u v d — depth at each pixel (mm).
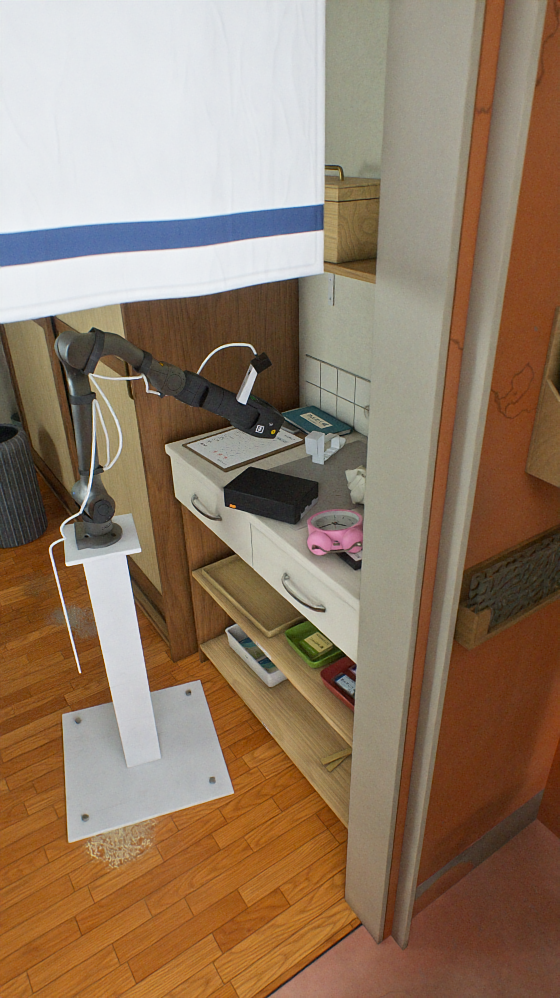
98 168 633
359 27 1449
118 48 596
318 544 1312
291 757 1835
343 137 1593
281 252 774
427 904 1552
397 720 1119
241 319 1867
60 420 2712
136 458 2108
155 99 623
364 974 1435
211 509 1730
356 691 1211
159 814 1771
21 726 2055
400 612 1015
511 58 639
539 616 1241
